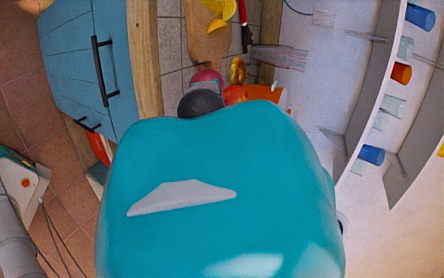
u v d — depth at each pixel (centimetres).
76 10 30.6
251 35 53.9
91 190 111.6
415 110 49.3
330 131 72.7
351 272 110.4
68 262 96.5
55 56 47.4
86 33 32.7
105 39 30.5
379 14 41.1
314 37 58.6
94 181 93.5
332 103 67.6
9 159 44.4
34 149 69.0
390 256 84.5
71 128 81.7
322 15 50.0
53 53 47.4
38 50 56.6
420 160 42.5
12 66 47.3
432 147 37.0
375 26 44.8
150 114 33.0
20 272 23.9
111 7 25.7
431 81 40.0
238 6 44.7
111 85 36.7
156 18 24.1
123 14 25.4
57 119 78.5
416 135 47.8
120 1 24.2
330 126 72.6
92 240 118.3
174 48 30.4
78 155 96.9
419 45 38.2
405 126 54.3
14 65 48.0
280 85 75.1
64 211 92.5
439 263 62.2
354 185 78.8
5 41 39.5
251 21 55.7
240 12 46.1
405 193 46.9
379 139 63.1
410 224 68.6
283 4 57.2
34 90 61.8
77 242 104.3
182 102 5.5
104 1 25.7
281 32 63.5
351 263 105.5
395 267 85.8
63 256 92.4
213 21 33.8
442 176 50.0
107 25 28.4
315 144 80.2
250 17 54.0
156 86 29.8
